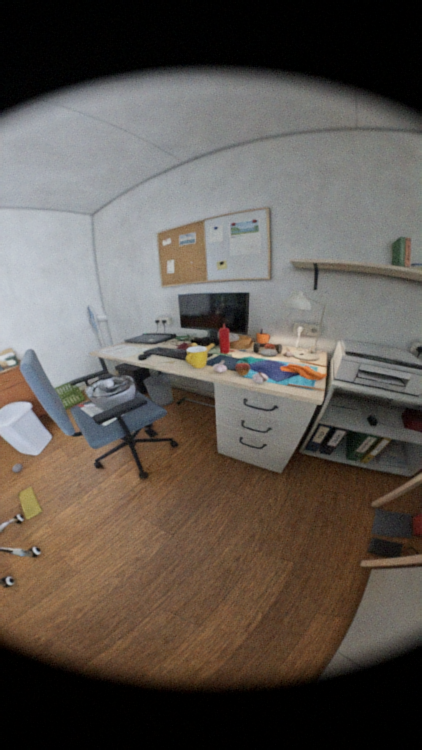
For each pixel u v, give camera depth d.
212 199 0.784
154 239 1.167
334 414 0.922
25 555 0.313
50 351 1.607
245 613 0.229
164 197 0.877
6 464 0.891
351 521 0.589
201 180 0.694
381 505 0.622
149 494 0.860
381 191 0.342
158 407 0.986
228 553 0.532
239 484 0.925
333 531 0.562
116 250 1.399
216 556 0.519
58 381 1.771
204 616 0.222
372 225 0.514
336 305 0.899
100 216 1.208
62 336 1.673
